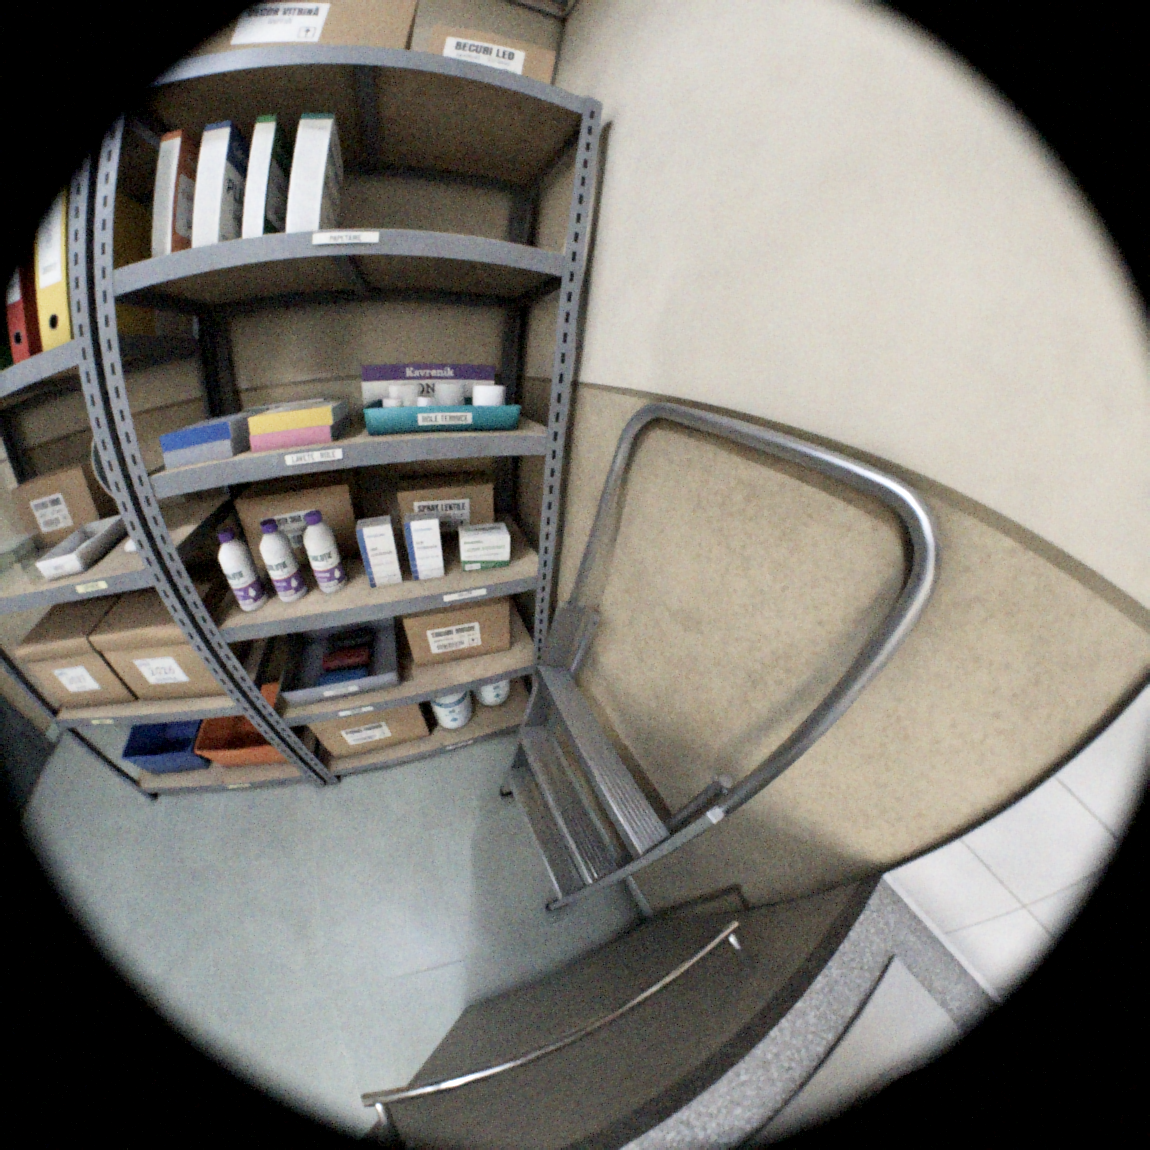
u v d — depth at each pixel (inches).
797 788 10.60
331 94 6.73
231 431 13.72
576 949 20.56
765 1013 3.44
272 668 36.48
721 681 14.80
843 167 4.77
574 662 25.04
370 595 24.60
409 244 13.21
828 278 7.14
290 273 14.63
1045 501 3.21
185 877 12.64
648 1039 4.52
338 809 29.17
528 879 27.26
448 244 14.17
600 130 13.78
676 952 11.83
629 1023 6.05
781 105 4.92
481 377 28.53
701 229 10.80
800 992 3.50
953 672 5.62
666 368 15.22
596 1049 4.76
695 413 13.23
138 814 14.27
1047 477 3.08
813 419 9.23
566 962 19.22
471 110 11.47
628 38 7.61
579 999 10.36
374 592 25.01
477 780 37.60
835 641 9.45
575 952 20.26
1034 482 3.42
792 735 9.06
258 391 22.46
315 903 18.43
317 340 23.36
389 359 27.94
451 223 23.11
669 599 17.88
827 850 8.70
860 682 7.24
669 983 6.07
